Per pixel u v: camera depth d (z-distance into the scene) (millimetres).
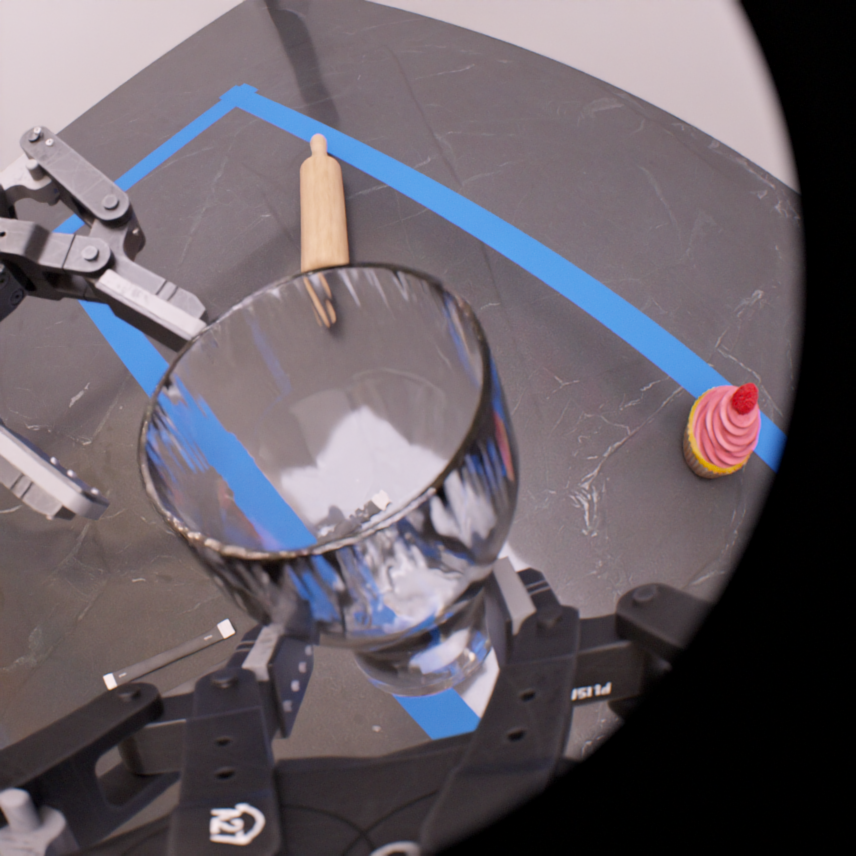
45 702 361
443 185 500
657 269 341
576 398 330
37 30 787
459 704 246
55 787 63
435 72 598
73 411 538
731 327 276
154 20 866
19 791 57
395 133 569
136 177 721
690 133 378
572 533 278
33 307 658
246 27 850
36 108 856
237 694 83
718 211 326
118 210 181
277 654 98
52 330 620
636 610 56
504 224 444
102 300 191
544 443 326
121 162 758
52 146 201
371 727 262
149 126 783
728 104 317
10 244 177
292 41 766
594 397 322
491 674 249
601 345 340
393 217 506
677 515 237
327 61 700
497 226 446
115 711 84
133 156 754
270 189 601
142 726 82
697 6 287
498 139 499
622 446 290
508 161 479
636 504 261
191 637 358
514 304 399
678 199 357
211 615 364
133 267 176
